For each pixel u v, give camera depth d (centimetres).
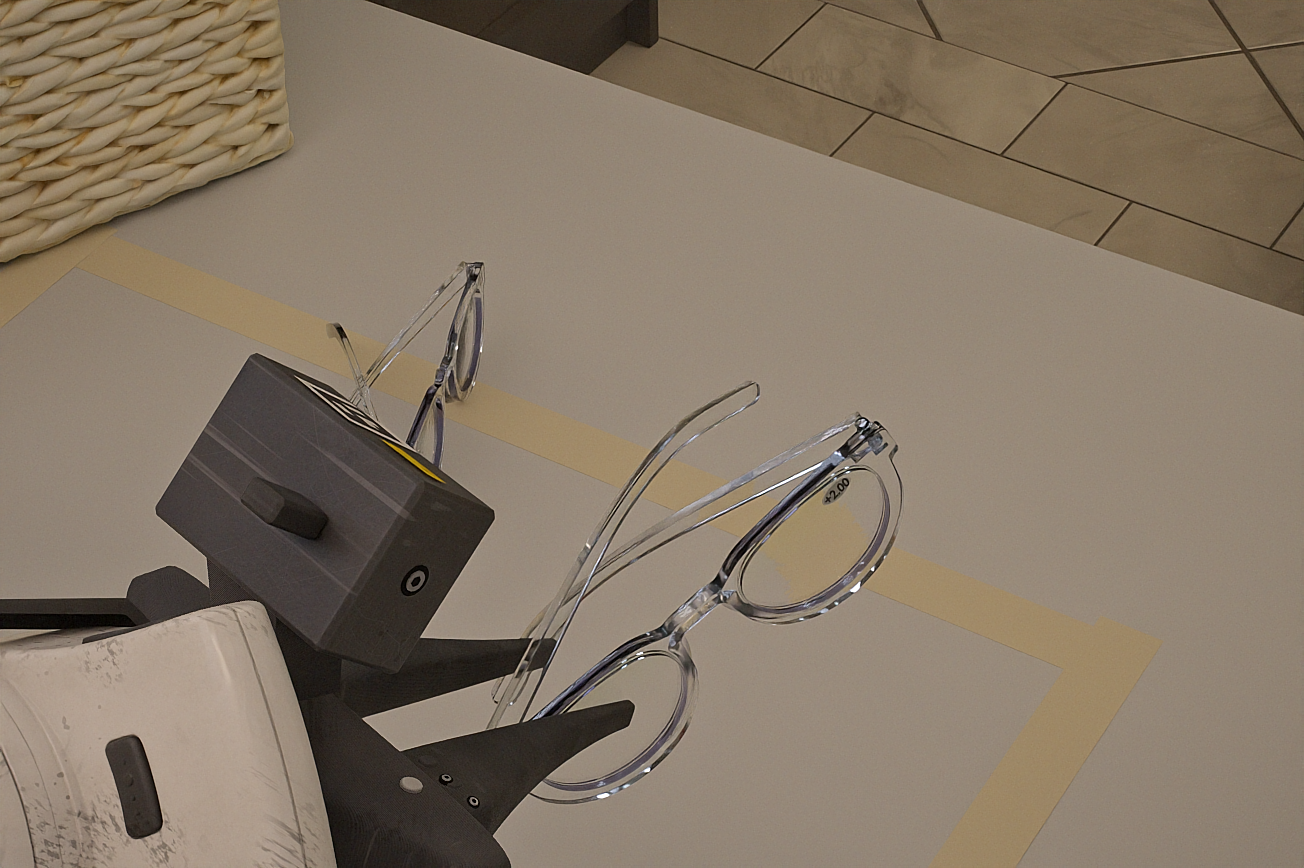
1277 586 114.7
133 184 133.4
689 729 109.1
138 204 134.2
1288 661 111.4
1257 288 260.3
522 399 124.5
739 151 139.0
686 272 131.5
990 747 108.1
